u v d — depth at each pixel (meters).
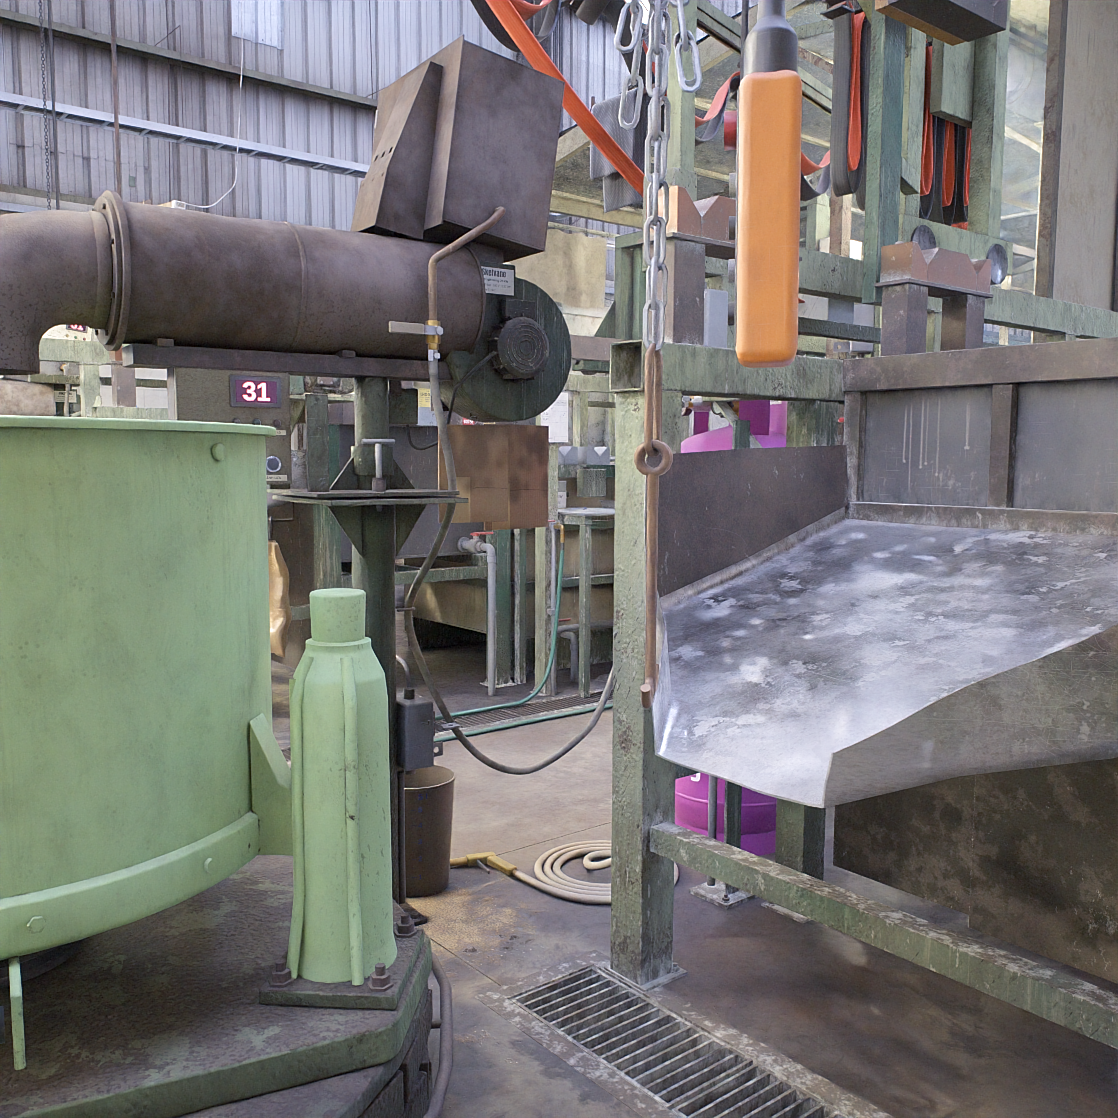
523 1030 1.886
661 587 1.930
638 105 1.259
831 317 2.875
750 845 2.714
